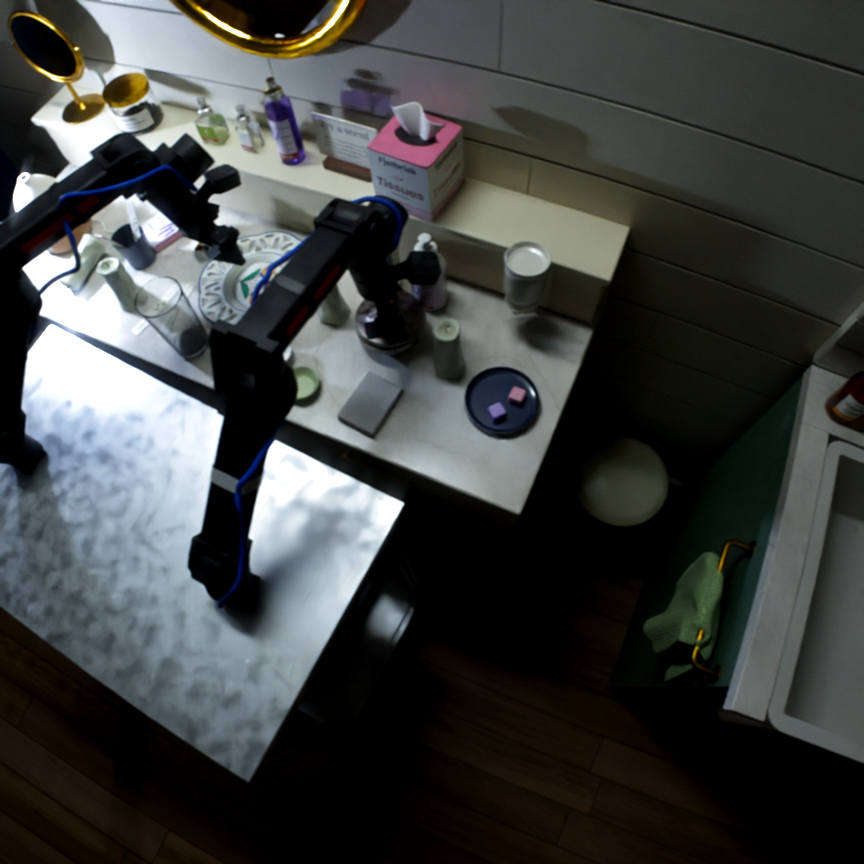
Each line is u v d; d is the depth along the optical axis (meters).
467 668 1.689
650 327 1.199
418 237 0.970
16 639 1.755
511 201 1.019
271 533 0.936
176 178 0.822
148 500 0.966
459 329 0.960
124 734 1.635
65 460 1.002
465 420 1.020
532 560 1.809
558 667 1.678
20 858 1.495
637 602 1.731
